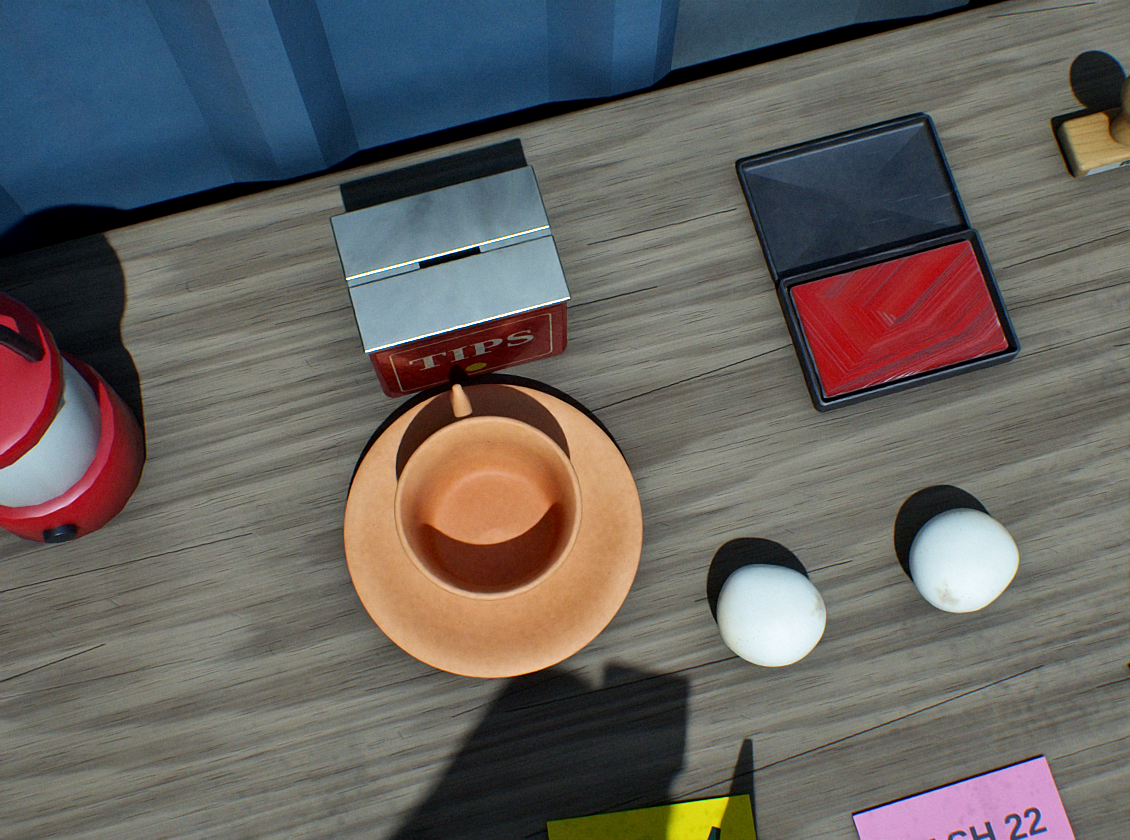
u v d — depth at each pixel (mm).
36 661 836
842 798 818
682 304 887
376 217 804
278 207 902
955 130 914
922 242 879
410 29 859
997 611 843
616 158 909
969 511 822
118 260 894
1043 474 862
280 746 825
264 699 831
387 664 836
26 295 889
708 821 813
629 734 827
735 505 858
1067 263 893
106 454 805
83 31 777
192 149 918
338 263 893
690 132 914
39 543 853
